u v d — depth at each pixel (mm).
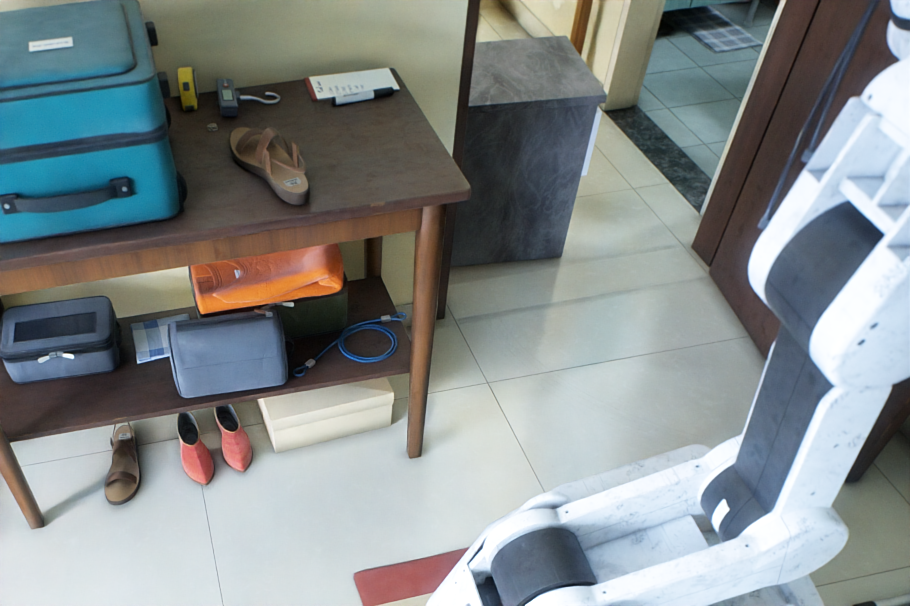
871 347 846
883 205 814
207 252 1460
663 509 1314
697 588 1212
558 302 2391
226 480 2008
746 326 2270
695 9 3615
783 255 905
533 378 2196
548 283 2448
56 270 1424
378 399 2008
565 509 1304
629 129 2996
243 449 2016
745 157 2224
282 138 1428
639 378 2182
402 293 2254
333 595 1791
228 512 1945
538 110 2145
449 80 1814
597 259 2514
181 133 1587
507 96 2139
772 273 924
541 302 2394
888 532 1846
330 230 1480
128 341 1935
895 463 1970
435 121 1882
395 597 1771
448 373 2219
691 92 3154
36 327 1833
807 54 1915
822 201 866
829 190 856
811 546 1168
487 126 2166
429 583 1791
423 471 2005
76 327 1828
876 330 827
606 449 2029
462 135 1925
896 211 808
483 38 3515
